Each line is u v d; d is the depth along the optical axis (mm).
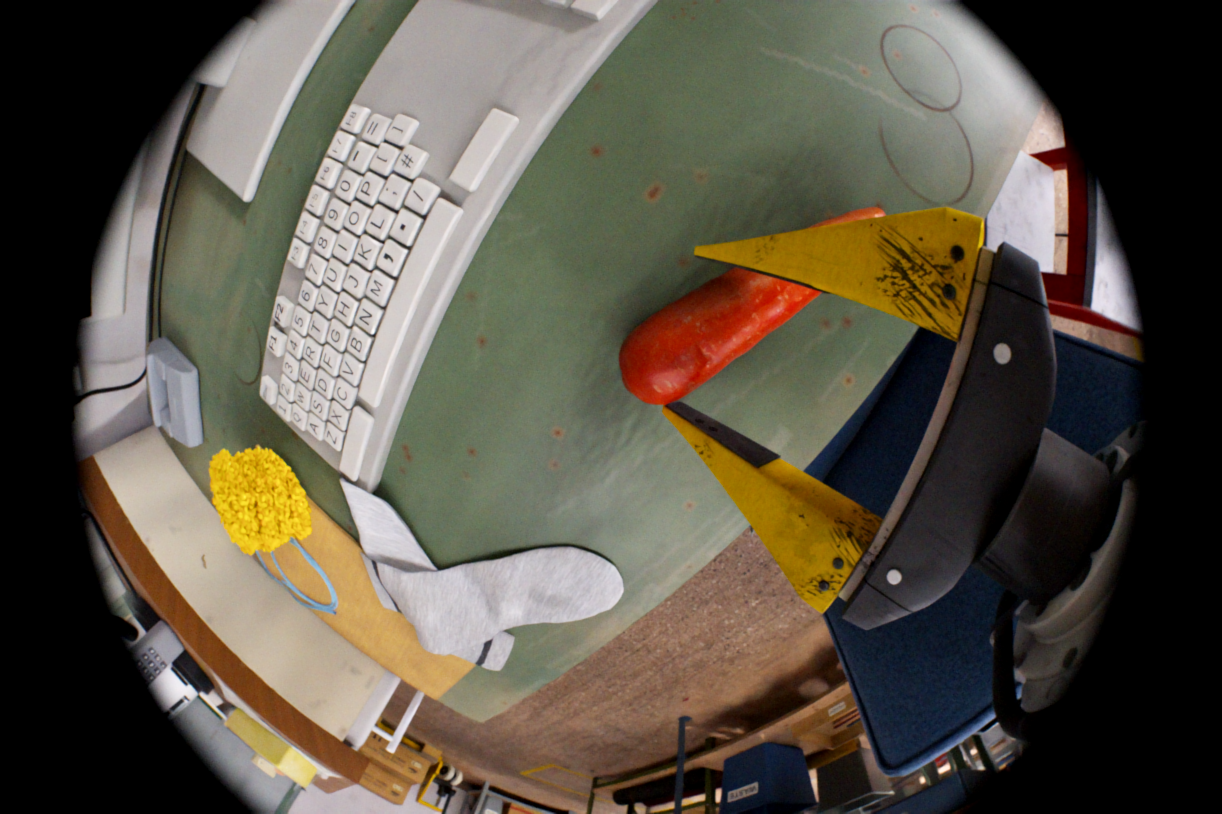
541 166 184
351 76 167
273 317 212
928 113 135
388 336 204
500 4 136
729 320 161
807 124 156
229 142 175
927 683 215
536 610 283
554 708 1571
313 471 279
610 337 211
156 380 248
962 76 117
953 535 86
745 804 932
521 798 2432
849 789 1048
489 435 240
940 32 108
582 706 1529
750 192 175
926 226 83
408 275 191
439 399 237
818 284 120
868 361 194
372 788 1725
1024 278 61
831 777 1185
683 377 171
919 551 95
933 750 170
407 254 190
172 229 221
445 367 229
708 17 140
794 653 1255
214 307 243
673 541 249
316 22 138
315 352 215
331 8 134
